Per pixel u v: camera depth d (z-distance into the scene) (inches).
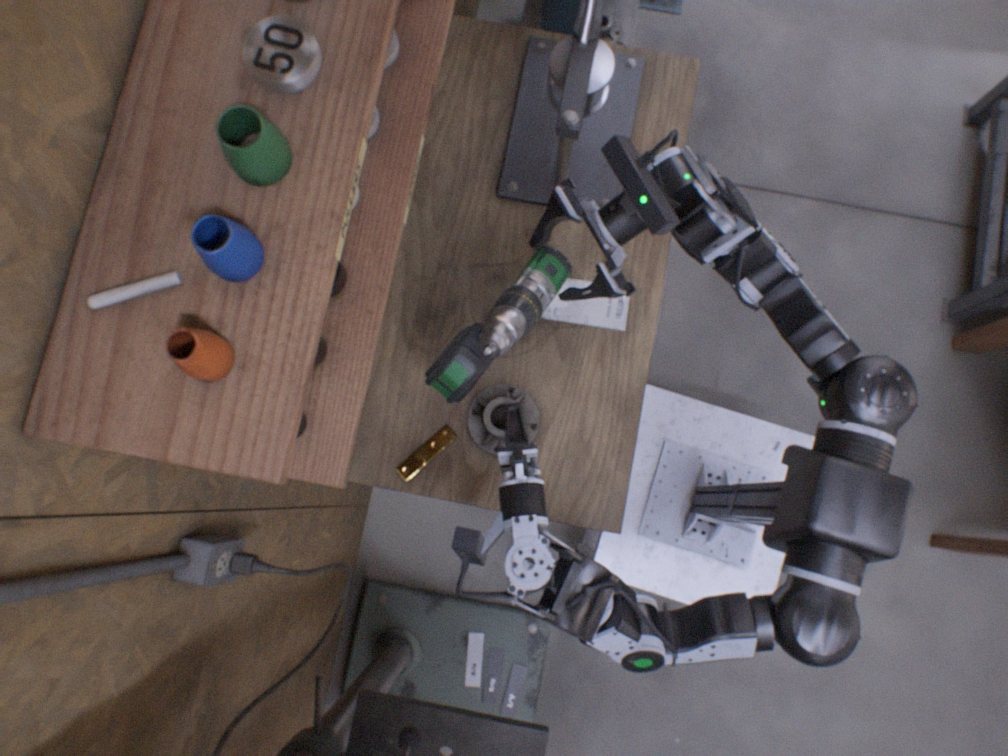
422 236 52.78
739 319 87.52
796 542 37.95
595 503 49.99
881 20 93.40
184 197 25.04
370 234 33.90
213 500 40.39
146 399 24.00
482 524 83.84
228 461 23.71
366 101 25.58
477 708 79.01
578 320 51.89
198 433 23.84
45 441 25.30
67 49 22.79
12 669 25.87
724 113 91.44
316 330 24.44
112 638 32.36
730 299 87.88
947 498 84.44
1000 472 84.91
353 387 32.83
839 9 93.61
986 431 85.61
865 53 92.71
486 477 50.23
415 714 43.27
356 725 43.17
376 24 26.02
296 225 24.90
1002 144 84.36
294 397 24.02
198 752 45.40
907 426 85.67
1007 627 82.33
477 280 52.31
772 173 90.28
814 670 81.57
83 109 24.03
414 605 80.58
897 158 90.62
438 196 53.24
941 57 92.66
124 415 23.92
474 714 43.74
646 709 80.90
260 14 26.06
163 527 35.15
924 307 87.81
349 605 82.45
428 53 35.26
